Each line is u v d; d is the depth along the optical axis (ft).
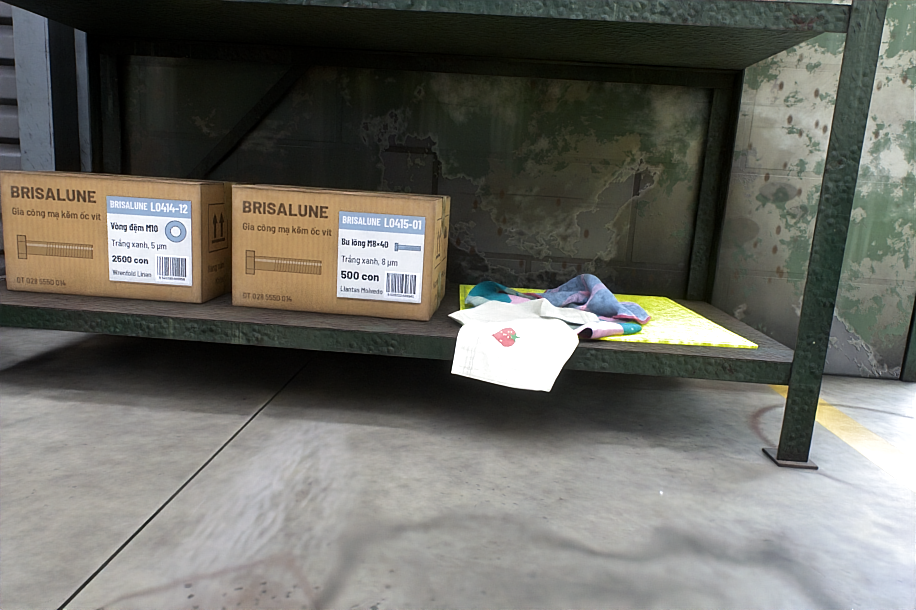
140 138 4.251
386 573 1.849
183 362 3.684
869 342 4.227
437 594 1.770
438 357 2.808
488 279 4.292
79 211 3.068
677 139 4.064
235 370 3.599
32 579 1.725
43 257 3.114
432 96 4.100
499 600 1.761
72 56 4.126
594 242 4.209
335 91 4.127
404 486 2.375
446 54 3.894
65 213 3.072
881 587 1.934
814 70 3.946
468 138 4.134
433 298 3.152
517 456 2.699
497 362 2.741
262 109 4.127
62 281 3.131
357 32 3.469
